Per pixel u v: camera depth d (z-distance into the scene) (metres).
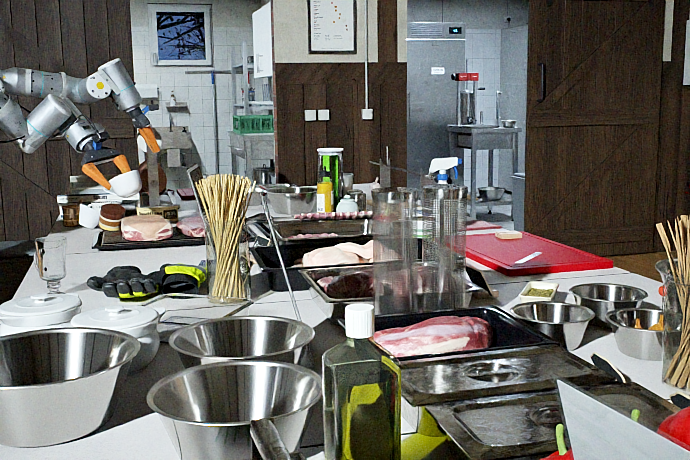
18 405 1.076
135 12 8.678
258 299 1.930
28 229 4.866
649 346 1.431
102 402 1.149
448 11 9.612
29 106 4.756
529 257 2.273
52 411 1.095
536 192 5.735
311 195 3.295
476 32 9.748
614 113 5.782
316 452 1.097
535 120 5.625
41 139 2.770
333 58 5.237
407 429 1.168
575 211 5.845
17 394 1.067
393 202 1.525
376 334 1.444
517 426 1.017
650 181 5.973
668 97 5.952
